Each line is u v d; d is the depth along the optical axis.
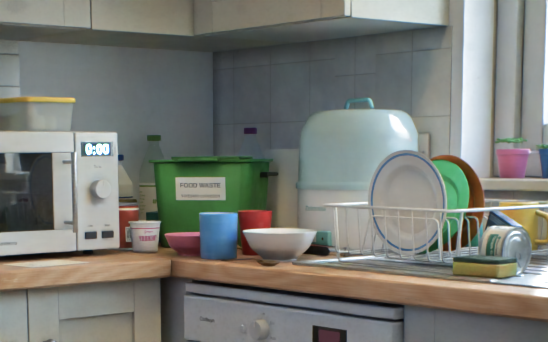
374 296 2.115
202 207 2.803
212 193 2.789
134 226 2.705
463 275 2.097
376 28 2.748
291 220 2.998
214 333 2.494
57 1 2.651
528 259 2.164
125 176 3.066
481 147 2.755
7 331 2.379
